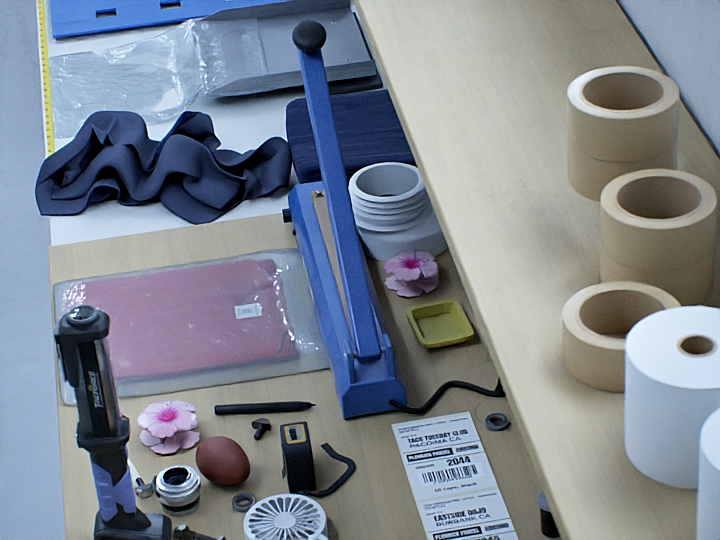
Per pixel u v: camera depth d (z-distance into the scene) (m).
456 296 2.789
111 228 3.105
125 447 2.301
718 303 1.777
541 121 2.081
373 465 2.483
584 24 2.265
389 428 2.544
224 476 2.437
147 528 2.366
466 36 2.261
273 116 3.378
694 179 1.778
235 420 2.582
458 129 2.079
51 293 2.869
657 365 1.533
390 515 2.399
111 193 3.178
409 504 2.414
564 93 2.129
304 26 2.683
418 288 2.808
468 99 2.133
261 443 2.537
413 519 2.390
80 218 3.138
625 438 1.608
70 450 2.552
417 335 2.684
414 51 2.238
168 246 2.955
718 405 1.515
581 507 1.554
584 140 1.818
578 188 1.857
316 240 2.832
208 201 3.117
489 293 1.816
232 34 3.589
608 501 1.558
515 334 1.758
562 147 2.032
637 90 1.864
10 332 4.385
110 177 3.164
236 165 3.199
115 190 3.199
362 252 2.825
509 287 1.822
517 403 1.674
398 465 2.479
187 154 3.148
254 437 2.541
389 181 2.917
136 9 3.737
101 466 2.300
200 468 2.453
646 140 1.800
